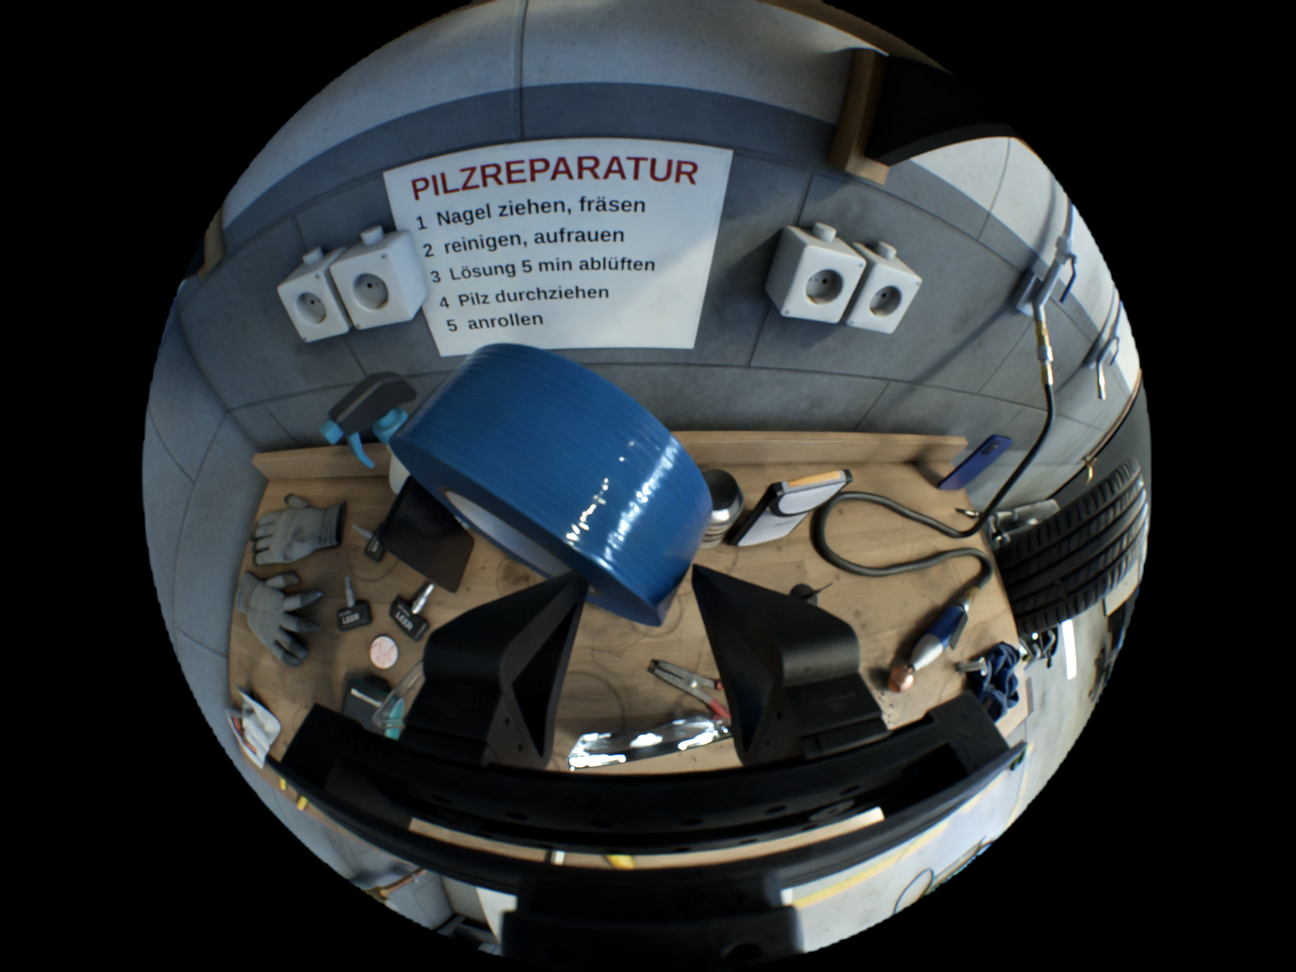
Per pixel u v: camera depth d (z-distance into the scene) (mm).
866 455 541
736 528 473
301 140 101
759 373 440
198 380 240
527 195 233
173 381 165
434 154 184
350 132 131
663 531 108
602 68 150
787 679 62
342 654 320
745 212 264
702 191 244
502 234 259
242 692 212
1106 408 512
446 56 105
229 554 327
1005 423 570
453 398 98
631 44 132
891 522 497
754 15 96
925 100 91
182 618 154
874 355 416
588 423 98
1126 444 548
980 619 404
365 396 237
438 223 236
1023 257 241
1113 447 668
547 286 312
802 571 444
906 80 91
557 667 98
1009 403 509
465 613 79
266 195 127
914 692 348
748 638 81
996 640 381
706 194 247
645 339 379
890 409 517
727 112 185
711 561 444
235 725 161
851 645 64
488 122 174
